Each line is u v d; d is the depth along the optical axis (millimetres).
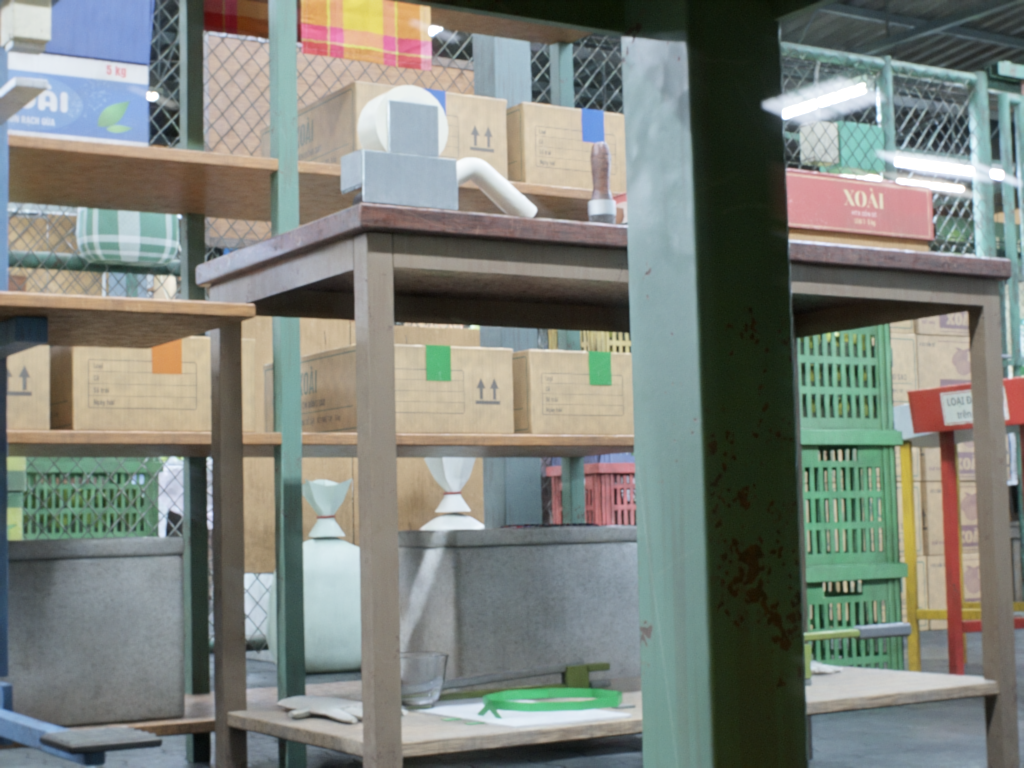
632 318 505
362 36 2850
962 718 3387
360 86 2870
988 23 15308
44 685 2539
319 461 5135
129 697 2606
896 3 14630
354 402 2841
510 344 3963
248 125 5114
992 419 2521
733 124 490
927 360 6086
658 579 491
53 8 2644
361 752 1993
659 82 496
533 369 3004
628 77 510
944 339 6138
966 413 3679
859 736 3158
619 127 3148
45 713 2536
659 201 495
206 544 3066
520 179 3043
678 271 487
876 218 2548
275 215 2763
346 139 2889
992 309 2541
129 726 2555
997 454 2521
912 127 17861
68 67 2658
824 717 3475
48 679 2543
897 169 11930
